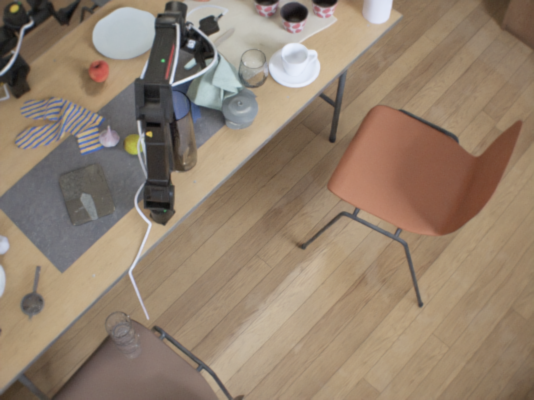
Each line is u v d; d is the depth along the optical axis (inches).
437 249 113.97
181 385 87.44
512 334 108.00
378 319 109.12
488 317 109.20
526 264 112.92
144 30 95.61
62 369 105.20
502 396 103.87
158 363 88.46
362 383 104.94
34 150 88.10
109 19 96.26
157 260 112.81
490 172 90.88
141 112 73.08
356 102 125.32
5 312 79.26
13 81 88.27
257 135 89.16
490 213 116.69
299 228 115.31
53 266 81.73
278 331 108.26
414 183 99.40
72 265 81.82
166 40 74.98
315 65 92.94
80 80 92.51
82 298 80.18
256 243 114.18
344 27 96.44
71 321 79.07
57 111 89.68
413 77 127.78
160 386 87.33
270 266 112.60
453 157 101.22
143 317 108.91
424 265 112.83
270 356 106.63
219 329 108.30
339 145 121.68
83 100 91.20
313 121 123.59
